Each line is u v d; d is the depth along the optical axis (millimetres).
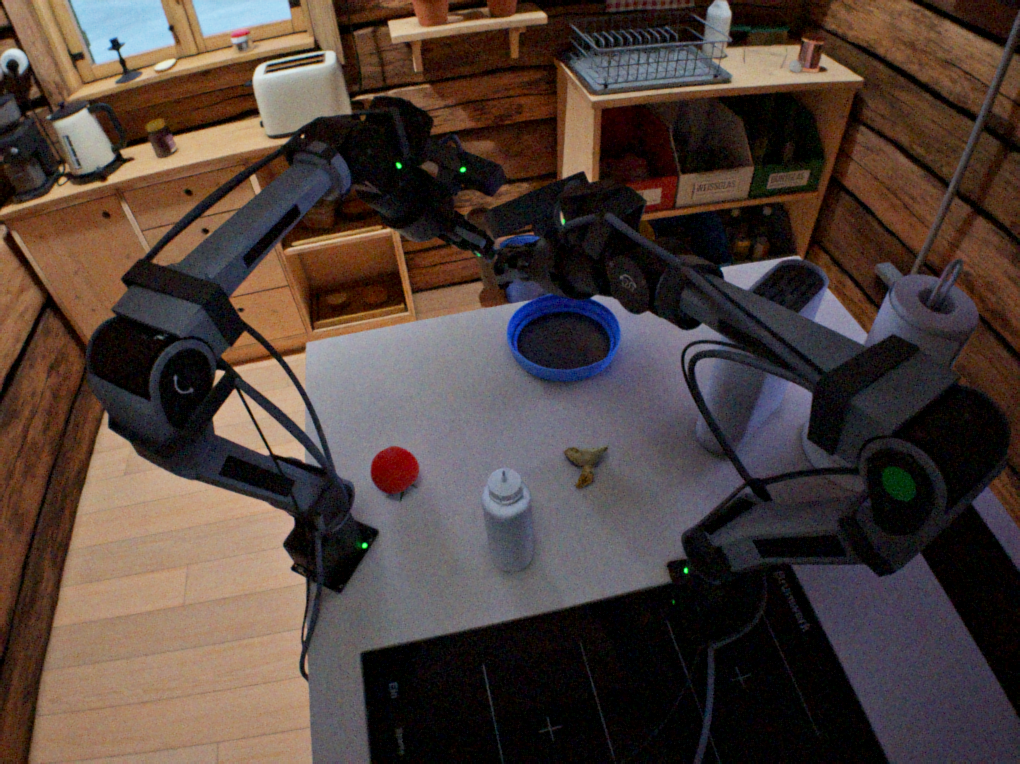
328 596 727
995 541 710
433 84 1932
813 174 2027
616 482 812
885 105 1724
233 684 1528
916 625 652
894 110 1693
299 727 1452
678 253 517
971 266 1555
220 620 1649
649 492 798
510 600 713
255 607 1672
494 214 619
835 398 349
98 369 415
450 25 1664
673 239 530
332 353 1009
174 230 463
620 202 529
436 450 864
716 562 572
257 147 1719
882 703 601
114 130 1784
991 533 718
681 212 2034
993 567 687
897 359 368
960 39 1382
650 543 750
